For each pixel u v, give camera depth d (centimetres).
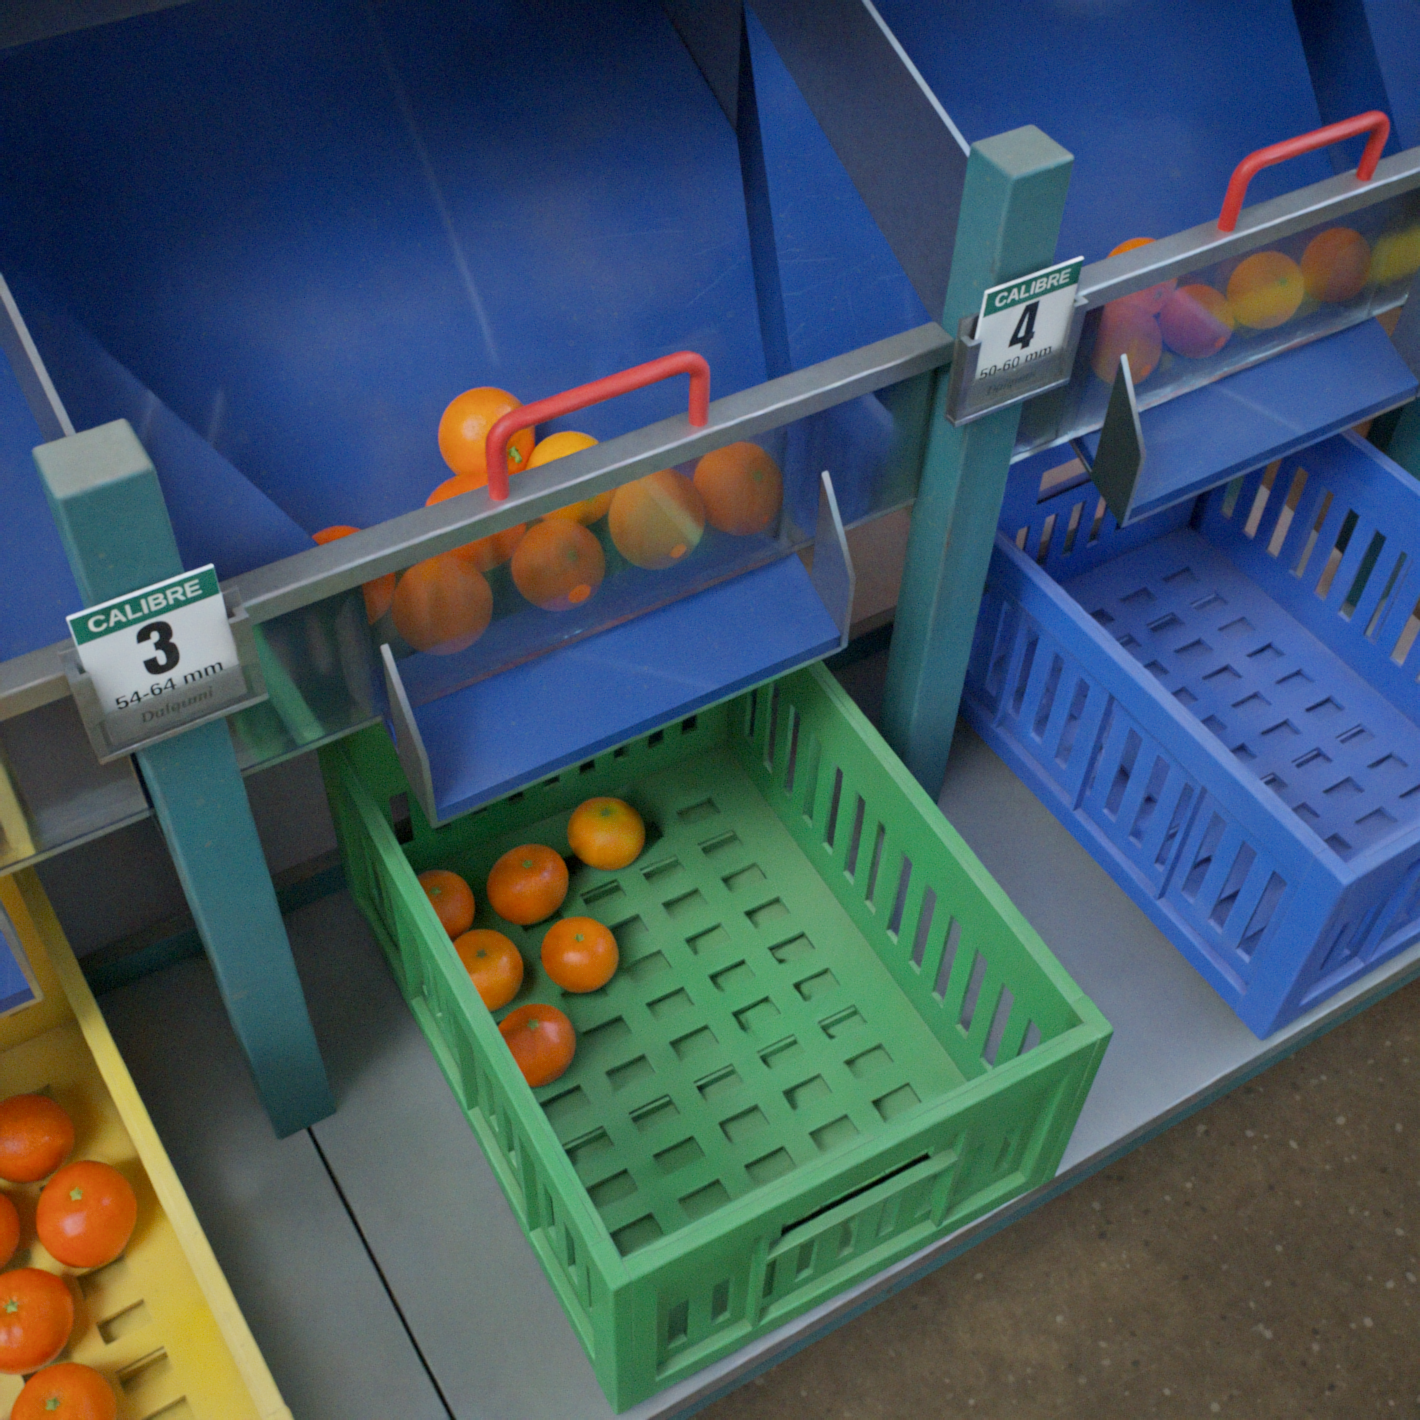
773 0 97.5
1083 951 117.3
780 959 115.9
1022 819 124.5
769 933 115.7
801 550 141.8
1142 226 112.3
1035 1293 128.4
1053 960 94.4
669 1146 105.5
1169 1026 113.7
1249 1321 127.4
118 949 111.9
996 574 117.0
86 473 66.9
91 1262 97.3
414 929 96.6
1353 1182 134.8
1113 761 115.2
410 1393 97.0
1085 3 117.2
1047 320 89.8
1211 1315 127.6
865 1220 95.6
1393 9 112.7
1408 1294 129.0
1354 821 123.1
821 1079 110.2
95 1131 105.1
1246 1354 125.8
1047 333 90.6
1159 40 117.8
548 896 113.0
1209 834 122.0
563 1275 98.2
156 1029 111.5
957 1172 95.3
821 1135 107.6
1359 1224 132.6
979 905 98.3
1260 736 128.0
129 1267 99.6
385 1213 103.9
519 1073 89.2
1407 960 117.5
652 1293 84.6
